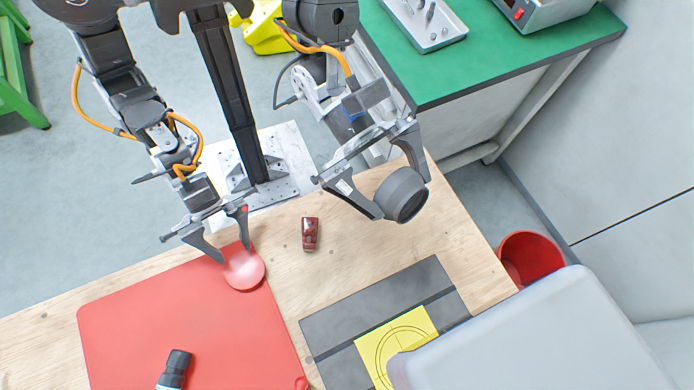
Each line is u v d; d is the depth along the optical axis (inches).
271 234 28.53
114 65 24.35
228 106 31.54
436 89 35.81
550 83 50.02
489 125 58.04
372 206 18.37
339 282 27.34
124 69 24.92
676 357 39.19
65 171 64.24
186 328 25.12
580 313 10.41
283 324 25.65
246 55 78.18
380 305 25.12
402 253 28.62
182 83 73.94
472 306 27.28
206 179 23.82
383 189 18.28
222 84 29.13
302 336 25.60
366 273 27.77
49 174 63.80
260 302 26.16
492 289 27.92
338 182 17.99
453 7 40.95
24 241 58.74
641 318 55.06
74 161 65.16
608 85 46.26
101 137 67.54
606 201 52.86
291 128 49.07
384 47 37.67
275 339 25.21
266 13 70.93
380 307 25.06
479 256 28.95
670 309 50.24
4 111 61.05
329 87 17.99
